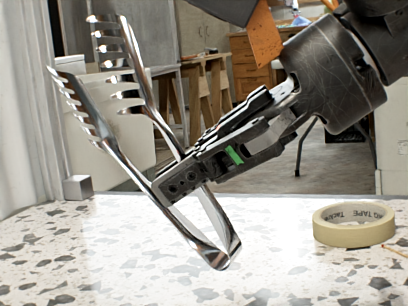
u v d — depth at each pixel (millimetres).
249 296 556
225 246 423
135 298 579
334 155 4056
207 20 6846
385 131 2338
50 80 959
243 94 6703
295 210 794
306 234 700
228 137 370
